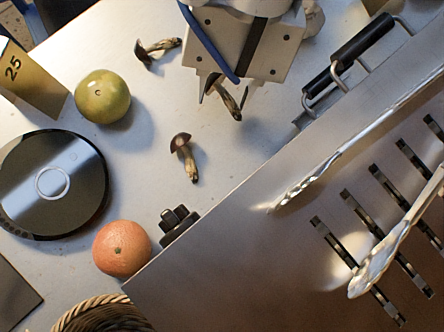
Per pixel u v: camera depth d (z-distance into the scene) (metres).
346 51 0.415
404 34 0.648
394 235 0.263
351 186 0.280
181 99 0.604
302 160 0.279
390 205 0.281
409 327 0.273
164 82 0.604
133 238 0.519
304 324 0.267
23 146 0.550
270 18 0.422
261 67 0.483
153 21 0.613
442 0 0.661
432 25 0.298
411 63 0.294
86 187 0.552
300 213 0.275
